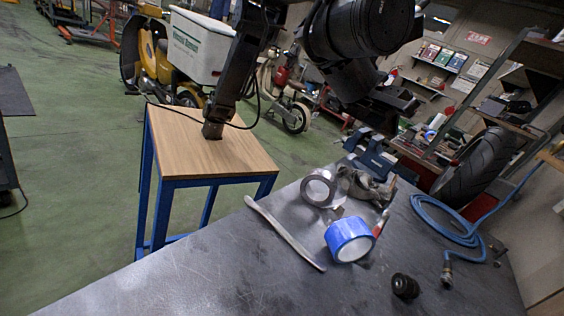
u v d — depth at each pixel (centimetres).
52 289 92.6
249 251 42.7
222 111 62.0
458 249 70.0
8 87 185.3
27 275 93.4
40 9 355.2
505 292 60.6
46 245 104.5
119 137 184.8
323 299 40.1
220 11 395.3
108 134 183.0
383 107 27.0
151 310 30.0
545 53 111.6
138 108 232.5
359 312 40.5
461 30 339.1
